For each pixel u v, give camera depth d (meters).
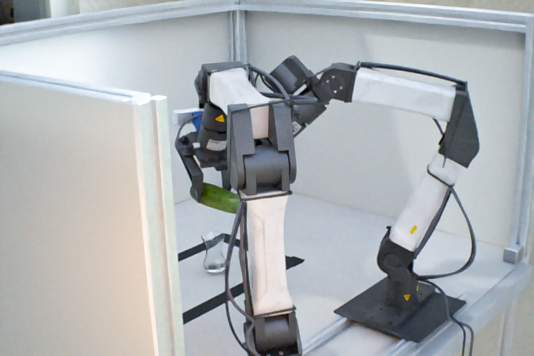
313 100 1.136
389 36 1.821
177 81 2.023
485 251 1.742
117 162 0.754
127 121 0.724
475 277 1.611
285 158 1.071
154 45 1.933
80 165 0.804
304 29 1.995
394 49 1.822
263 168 1.061
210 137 1.332
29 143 0.870
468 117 1.246
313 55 1.999
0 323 1.084
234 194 1.385
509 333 1.765
